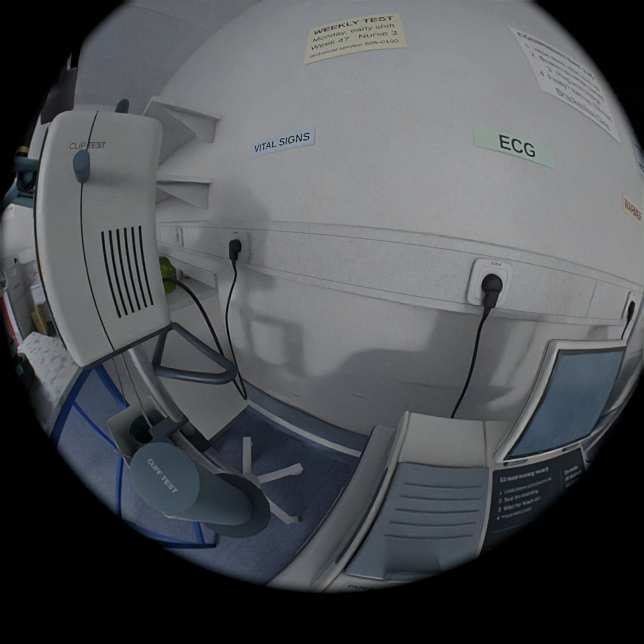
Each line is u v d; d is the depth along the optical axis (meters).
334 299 0.462
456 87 0.232
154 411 0.252
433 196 0.323
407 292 0.324
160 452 0.061
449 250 0.279
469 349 0.338
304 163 0.422
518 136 0.200
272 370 0.647
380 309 0.417
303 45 0.331
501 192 0.257
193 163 0.632
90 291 0.068
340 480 0.509
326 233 0.368
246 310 0.624
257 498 0.113
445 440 0.131
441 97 0.256
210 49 0.498
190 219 0.698
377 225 0.384
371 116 0.332
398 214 0.361
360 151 0.363
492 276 0.233
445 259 0.284
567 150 0.132
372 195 0.374
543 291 0.200
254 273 0.564
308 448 0.704
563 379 0.057
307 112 0.388
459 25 0.134
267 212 0.496
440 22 0.155
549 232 0.214
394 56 0.260
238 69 0.445
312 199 0.433
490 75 0.176
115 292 0.094
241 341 0.692
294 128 0.412
